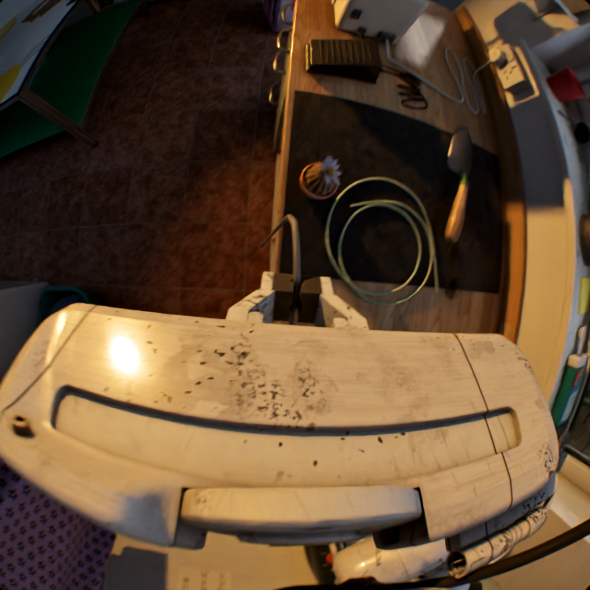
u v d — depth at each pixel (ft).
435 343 0.291
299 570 1.546
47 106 1.885
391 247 1.585
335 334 0.291
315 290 0.407
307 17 1.278
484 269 1.717
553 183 1.185
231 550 1.734
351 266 1.565
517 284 1.628
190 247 4.217
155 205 4.031
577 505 0.587
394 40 1.293
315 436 0.203
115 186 3.855
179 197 4.077
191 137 3.948
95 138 3.507
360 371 0.252
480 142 1.597
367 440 0.201
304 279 0.428
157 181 3.976
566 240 1.151
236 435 0.196
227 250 4.311
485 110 1.549
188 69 3.686
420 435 0.204
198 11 3.367
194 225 4.179
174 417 0.199
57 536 0.615
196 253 4.245
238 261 4.360
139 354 0.235
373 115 1.458
